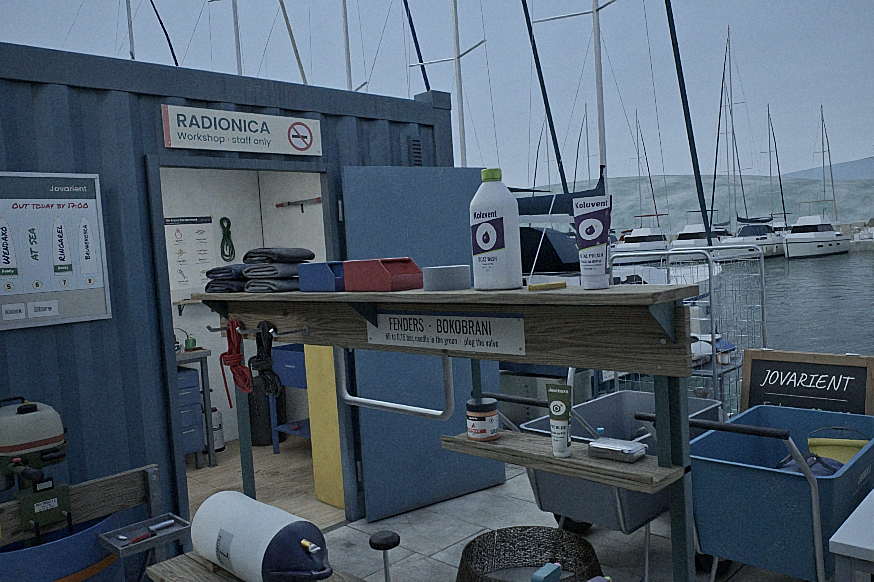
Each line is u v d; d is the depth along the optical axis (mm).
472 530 3862
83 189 3061
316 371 4379
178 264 5820
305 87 3882
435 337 1593
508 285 1385
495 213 1382
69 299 3019
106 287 3122
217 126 3496
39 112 2973
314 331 1931
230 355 2162
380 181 4049
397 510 4142
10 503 2343
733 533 2638
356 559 3592
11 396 2874
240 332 2009
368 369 4025
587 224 1254
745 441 3219
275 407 5624
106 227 3173
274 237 6243
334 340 1869
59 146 3004
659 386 1211
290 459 5458
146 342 3262
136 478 2624
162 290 3308
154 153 3328
